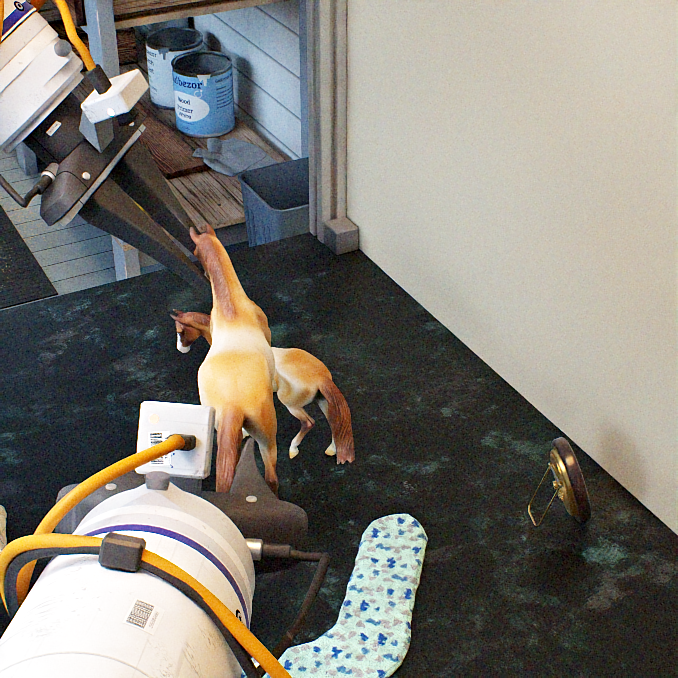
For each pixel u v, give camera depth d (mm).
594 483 1307
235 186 3157
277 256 1714
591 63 1164
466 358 1504
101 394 1441
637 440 1258
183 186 3156
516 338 1417
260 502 645
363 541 1222
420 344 1530
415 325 1566
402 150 1542
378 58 1534
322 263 1698
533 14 1225
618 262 1208
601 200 1206
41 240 3364
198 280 928
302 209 2765
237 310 877
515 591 1175
